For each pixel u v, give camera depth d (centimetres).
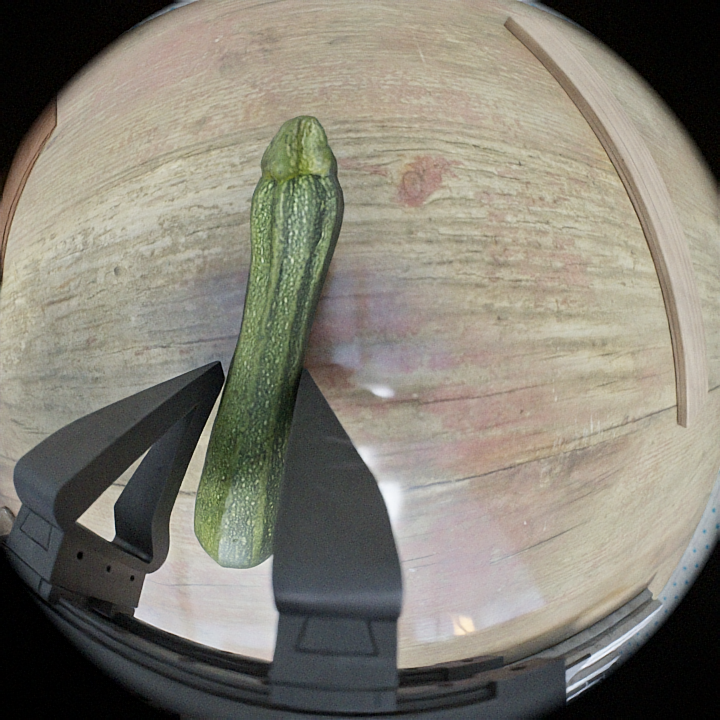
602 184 10.9
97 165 9.7
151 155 9.9
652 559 16.1
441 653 15.3
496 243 11.3
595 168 10.7
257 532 9.0
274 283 8.6
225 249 10.9
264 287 8.8
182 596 13.6
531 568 14.1
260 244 8.5
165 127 9.7
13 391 11.1
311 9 8.7
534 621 15.4
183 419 8.5
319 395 8.4
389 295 11.4
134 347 11.3
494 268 11.4
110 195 10.1
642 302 11.9
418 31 9.3
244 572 13.2
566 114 10.2
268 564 13.1
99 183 9.9
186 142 10.0
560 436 12.7
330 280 11.3
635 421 13.0
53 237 10.1
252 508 8.8
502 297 11.6
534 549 13.8
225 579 13.3
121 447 5.3
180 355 11.4
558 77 9.4
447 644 15.1
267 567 13.2
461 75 9.9
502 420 12.4
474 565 13.7
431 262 11.3
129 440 5.6
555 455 12.9
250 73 9.5
